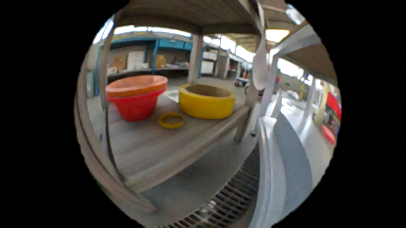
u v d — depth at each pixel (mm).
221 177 339
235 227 110
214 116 301
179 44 1669
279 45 291
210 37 2715
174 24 384
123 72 1142
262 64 280
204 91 449
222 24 430
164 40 1404
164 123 237
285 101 1964
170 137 210
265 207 108
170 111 316
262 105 534
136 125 218
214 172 361
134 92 168
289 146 236
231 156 452
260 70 289
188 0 187
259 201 144
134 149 151
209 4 223
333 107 618
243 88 2199
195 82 683
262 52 260
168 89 537
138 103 201
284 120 334
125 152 135
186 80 2070
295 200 53
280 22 1604
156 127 230
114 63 1068
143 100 208
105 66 208
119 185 59
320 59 119
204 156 437
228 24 410
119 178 77
